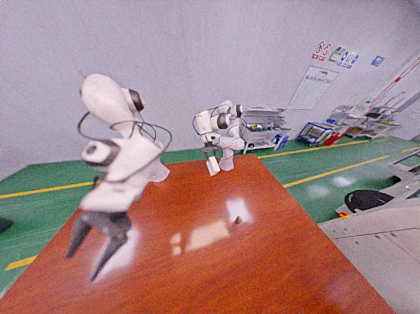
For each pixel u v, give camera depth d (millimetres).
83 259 450
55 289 384
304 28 1578
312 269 492
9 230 1028
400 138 5116
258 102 2230
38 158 1695
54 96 1283
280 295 421
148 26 1139
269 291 426
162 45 1264
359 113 3891
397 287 514
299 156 2751
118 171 215
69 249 201
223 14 1242
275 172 2127
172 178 860
